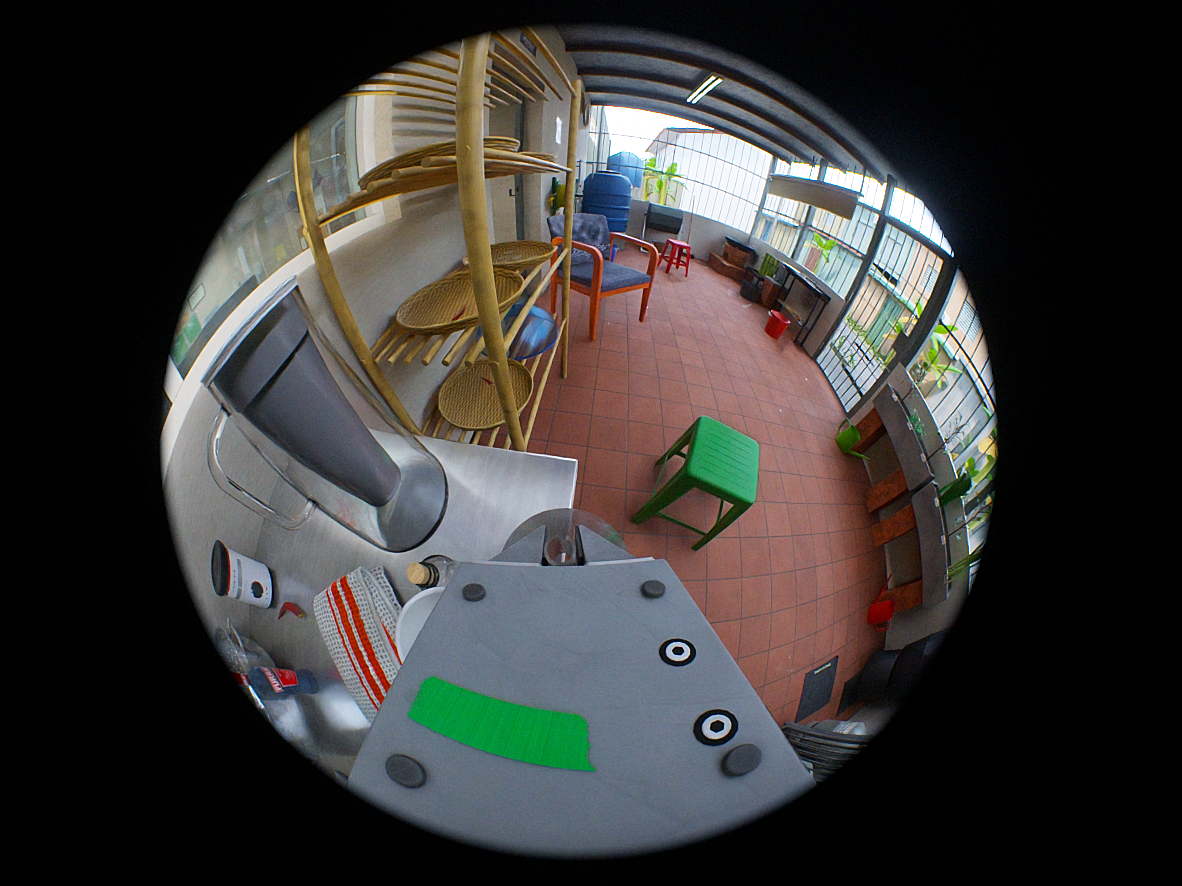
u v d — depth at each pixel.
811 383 1.801
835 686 0.393
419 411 0.776
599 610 0.051
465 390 0.863
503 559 0.093
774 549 0.973
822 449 1.349
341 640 0.131
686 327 1.991
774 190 1.811
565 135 1.242
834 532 0.991
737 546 0.993
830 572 0.854
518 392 0.865
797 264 2.017
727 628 0.780
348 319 0.350
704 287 2.706
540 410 1.369
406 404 0.696
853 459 1.319
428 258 0.592
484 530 0.251
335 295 0.291
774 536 1.011
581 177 2.540
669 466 1.220
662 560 0.072
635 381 1.537
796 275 1.933
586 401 1.421
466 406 0.822
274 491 0.222
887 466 1.007
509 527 0.255
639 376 1.566
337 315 0.326
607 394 1.460
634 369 1.601
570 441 1.271
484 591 0.054
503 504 0.269
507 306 0.502
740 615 0.807
